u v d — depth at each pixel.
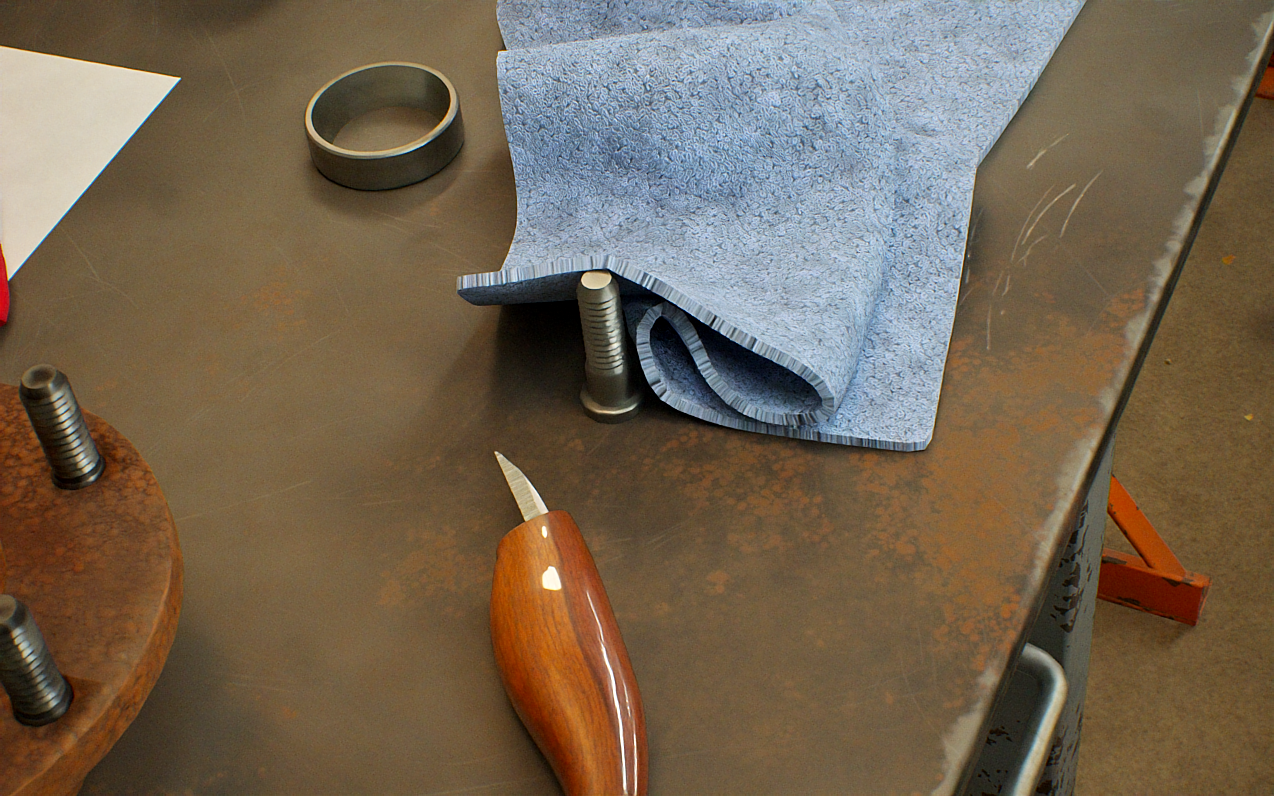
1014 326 0.571
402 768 0.485
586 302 0.532
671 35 0.599
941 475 0.535
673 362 0.562
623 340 0.545
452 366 0.580
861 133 0.587
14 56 0.708
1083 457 0.534
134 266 0.624
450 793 0.479
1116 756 1.522
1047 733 0.574
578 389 0.569
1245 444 1.726
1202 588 1.565
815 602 0.509
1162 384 1.783
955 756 0.473
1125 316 0.570
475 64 0.681
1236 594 1.617
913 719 0.482
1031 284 0.582
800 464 0.542
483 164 0.643
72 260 0.628
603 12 0.665
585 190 0.608
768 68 0.591
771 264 0.578
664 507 0.536
